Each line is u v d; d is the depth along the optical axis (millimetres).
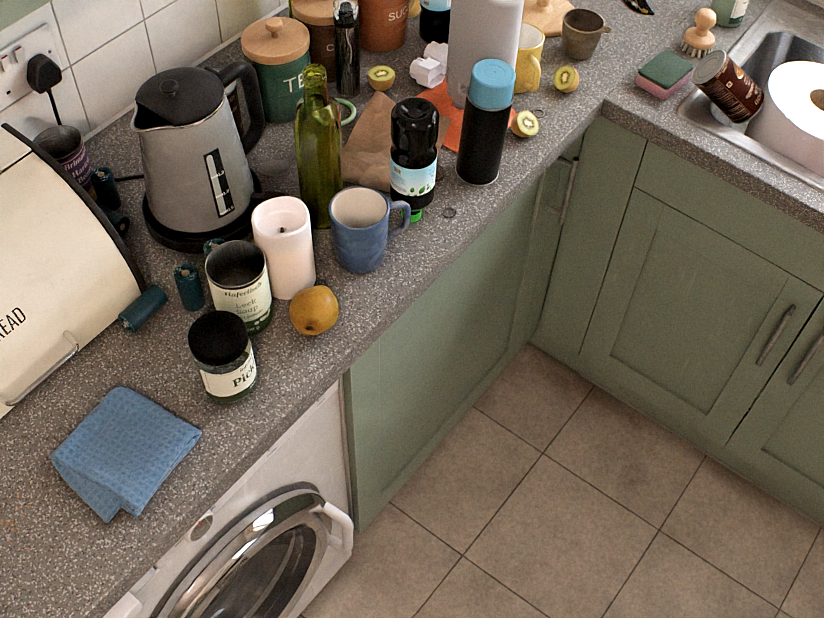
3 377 1008
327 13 1334
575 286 1877
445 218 1261
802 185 1334
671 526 1945
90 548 944
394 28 1459
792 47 1613
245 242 1080
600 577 1869
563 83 1424
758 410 1745
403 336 1377
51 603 903
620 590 1852
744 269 1528
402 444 1690
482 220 1266
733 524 1949
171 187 1128
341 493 1574
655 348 1849
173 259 1201
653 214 1589
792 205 1327
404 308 1197
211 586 1182
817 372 1578
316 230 1240
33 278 1018
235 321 1003
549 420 2107
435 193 1291
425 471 2016
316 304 1086
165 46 1383
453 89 1370
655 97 1448
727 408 1807
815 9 1654
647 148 1495
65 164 1174
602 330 1915
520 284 1762
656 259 1672
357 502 1631
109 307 1105
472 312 1609
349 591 1837
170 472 1006
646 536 1929
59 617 894
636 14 1600
